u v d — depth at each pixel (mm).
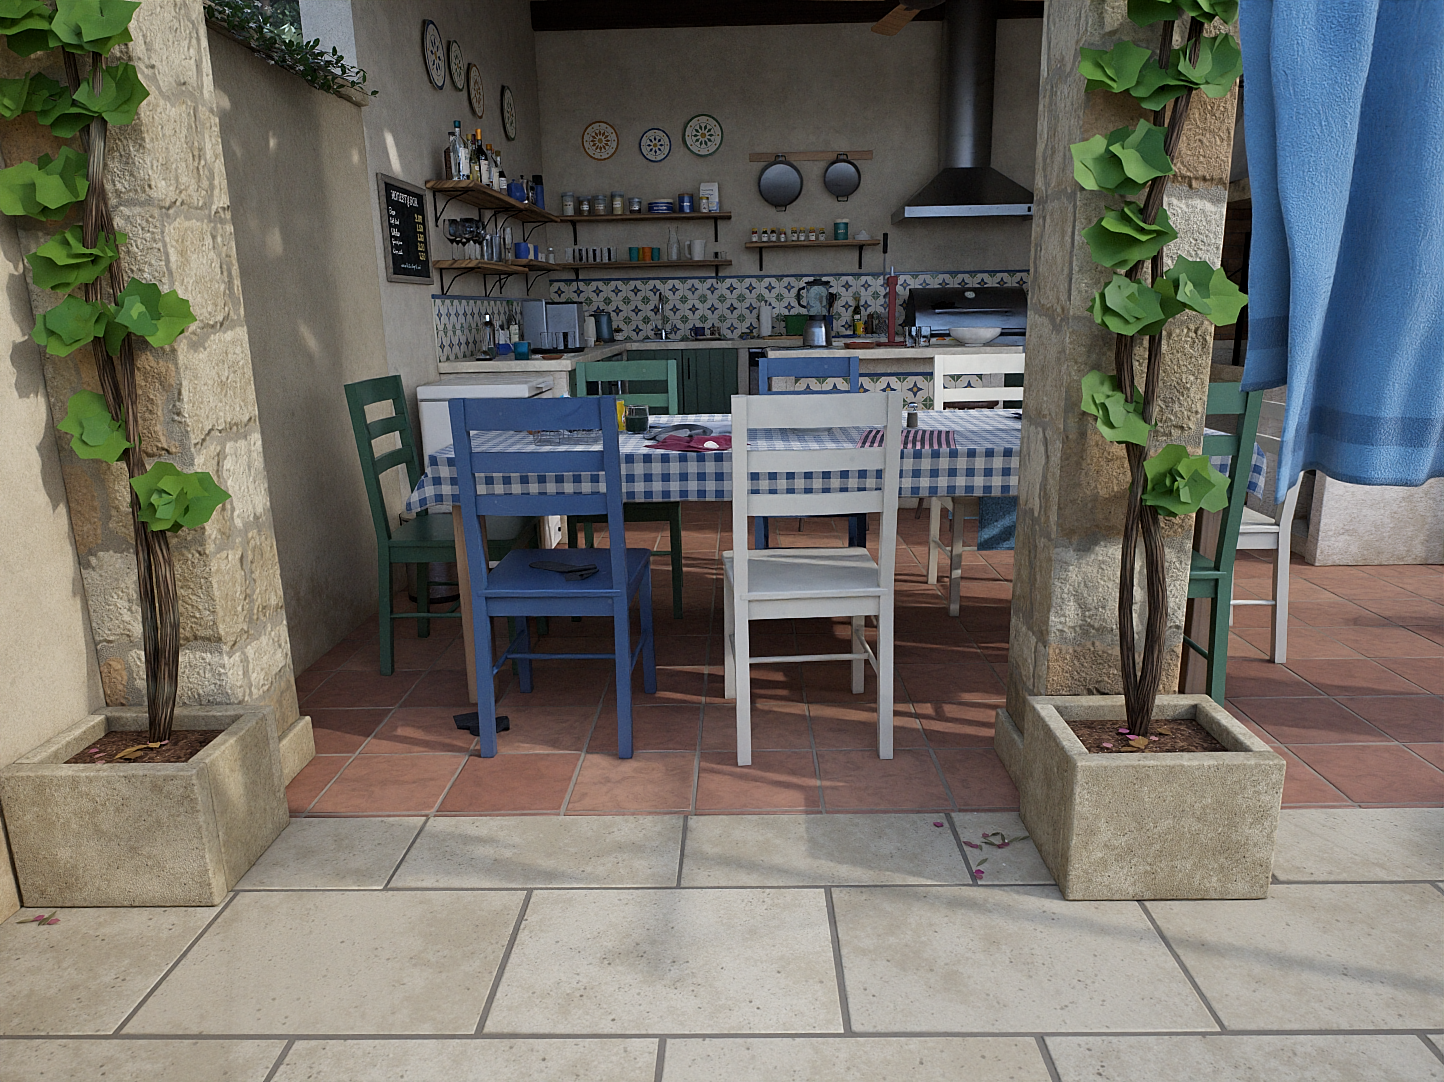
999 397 3843
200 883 1893
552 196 7208
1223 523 2461
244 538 2239
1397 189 1176
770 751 2536
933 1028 1551
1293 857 2003
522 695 2938
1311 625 3414
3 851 1879
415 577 3865
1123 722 2059
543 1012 1605
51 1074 1492
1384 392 1242
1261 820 1820
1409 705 2734
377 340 3861
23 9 1745
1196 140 1855
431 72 4502
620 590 2435
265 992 1666
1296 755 2451
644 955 1743
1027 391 2231
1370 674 2962
